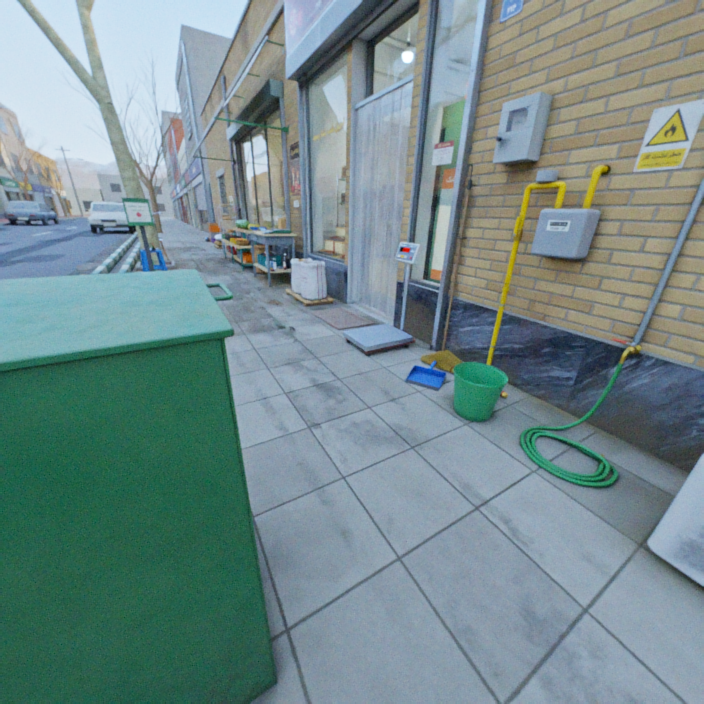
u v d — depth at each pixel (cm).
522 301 198.4
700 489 91.5
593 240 159.5
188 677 58.2
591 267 162.5
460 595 94.4
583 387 176.3
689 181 127.3
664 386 145.8
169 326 38.2
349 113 324.3
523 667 79.6
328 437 160.1
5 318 39.3
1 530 33.8
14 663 40.0
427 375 225.6
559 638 85.3
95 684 47.8
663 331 142.6
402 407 187.2
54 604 39.9
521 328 202.3
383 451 151.6
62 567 38.7
